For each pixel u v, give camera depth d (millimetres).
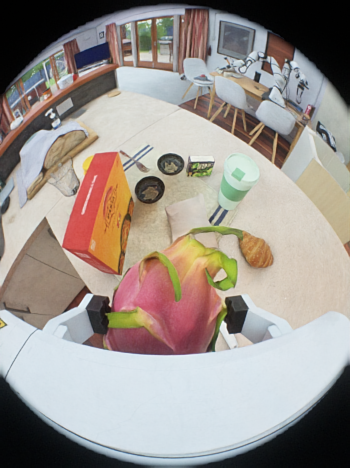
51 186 573
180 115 726
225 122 2120
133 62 3388
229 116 2204
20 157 608
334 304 386
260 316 73
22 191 576
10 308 481
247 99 2093
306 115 1008
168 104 775
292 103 1365
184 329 74
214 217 514
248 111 2271
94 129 702
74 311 75
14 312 552
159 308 75
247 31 963
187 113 736
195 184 559
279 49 942
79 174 588
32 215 525
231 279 68
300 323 384
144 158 604
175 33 1877
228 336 376
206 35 1572
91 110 797
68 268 872
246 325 82
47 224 576
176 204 499
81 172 591
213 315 83
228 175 389
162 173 575
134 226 503
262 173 593
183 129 678
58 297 922
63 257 783
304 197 562
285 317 399
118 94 863
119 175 364
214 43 1760
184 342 74
